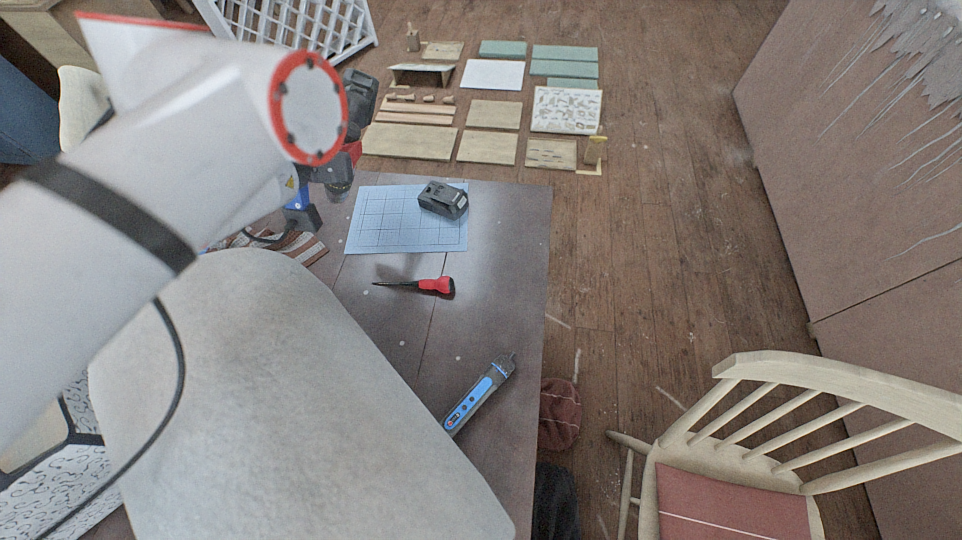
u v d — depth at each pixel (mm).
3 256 139
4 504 414
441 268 782
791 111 1630
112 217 162
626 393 1320
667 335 1428
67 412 444
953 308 935
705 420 1262
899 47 1146
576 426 1192
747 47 2477
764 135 1855
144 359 360
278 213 882
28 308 142
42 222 149
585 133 2043
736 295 1506
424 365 672
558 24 2728
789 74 1712
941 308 963
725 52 2452
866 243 1202
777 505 741
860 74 1290
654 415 1277
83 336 160
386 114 2201
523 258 787
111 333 175
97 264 159
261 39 2036
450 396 642
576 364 1383
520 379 652
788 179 1605
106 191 162
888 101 1174
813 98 1505
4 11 1565
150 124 184
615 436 1158
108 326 170
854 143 1288
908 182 1085
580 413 1220
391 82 2410
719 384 629
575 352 1407
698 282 1545
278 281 461
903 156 1108
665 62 2413
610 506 1143
